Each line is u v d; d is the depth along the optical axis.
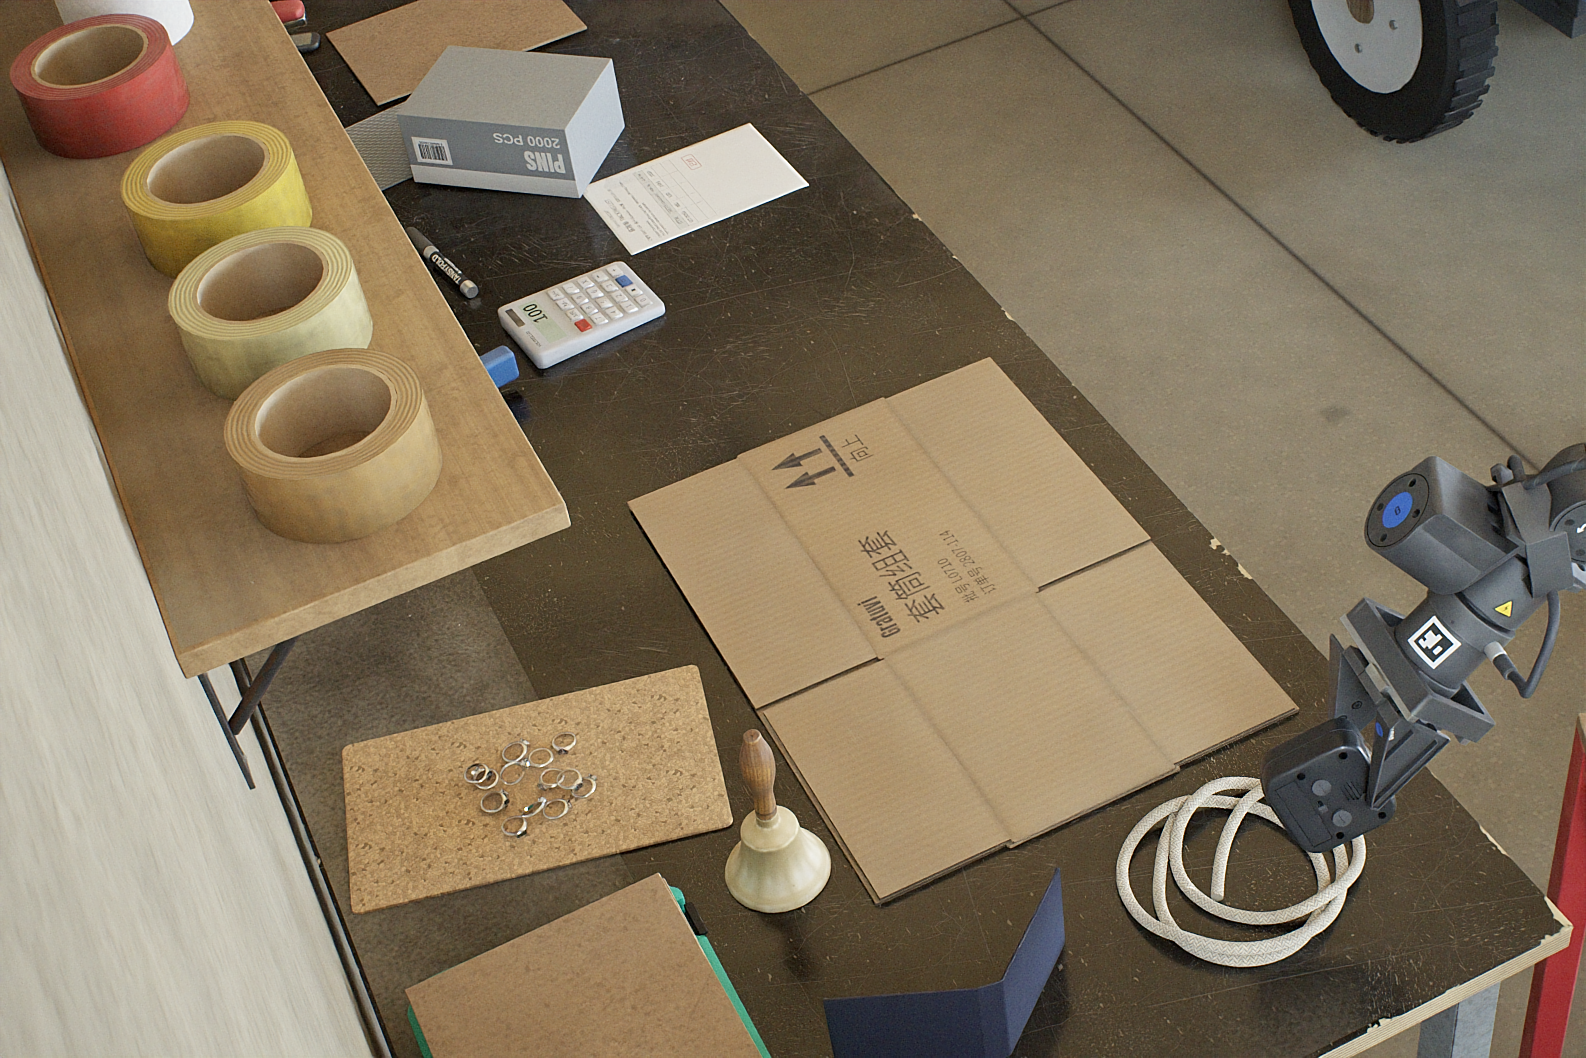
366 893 1.737
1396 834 1.667
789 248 2.297
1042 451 2.013
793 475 2.029
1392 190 3.569
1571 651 2.821
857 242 2.291
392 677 1.912
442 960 1.686
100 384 1.334
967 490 1.987
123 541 1.120
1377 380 3.240
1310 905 1.611
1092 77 3.910
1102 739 1.758
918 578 1.914
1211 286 3.444
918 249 2.270
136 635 0.934
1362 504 3.058
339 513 1.192
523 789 1.797
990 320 2.172
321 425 1.264
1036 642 1.843
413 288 1.368
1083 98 3.865
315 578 1.186
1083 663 1.820
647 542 1.998
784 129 2.460
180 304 1.302
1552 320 3.291
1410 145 3.652
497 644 1.926
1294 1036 1.552
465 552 1.197
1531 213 3.483
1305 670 1.796
